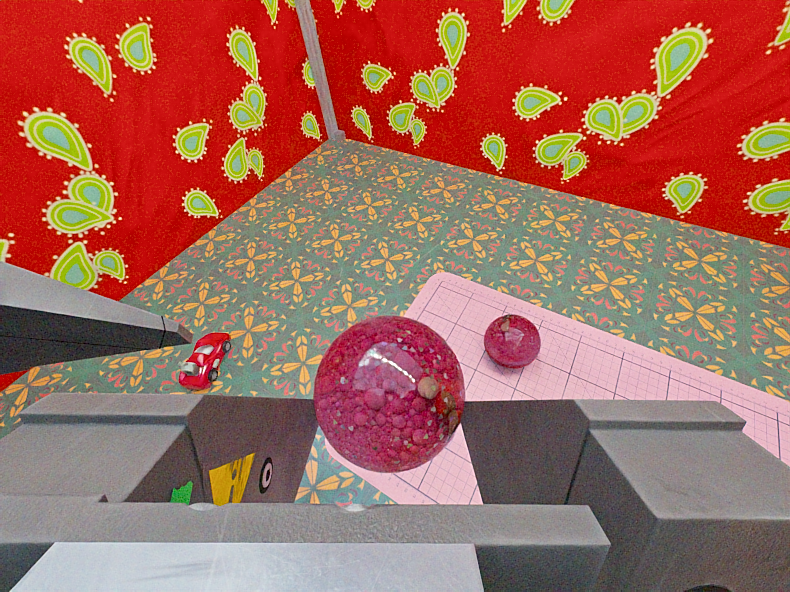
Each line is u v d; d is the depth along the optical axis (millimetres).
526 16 439
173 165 504
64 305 122
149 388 417
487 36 478
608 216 543
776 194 439
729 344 395
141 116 446
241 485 66
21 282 118
